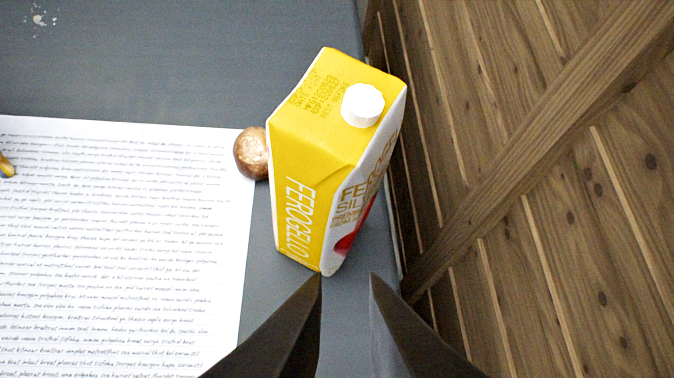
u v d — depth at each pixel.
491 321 0.469
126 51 0.486
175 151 0.432
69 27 0.494
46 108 0.442
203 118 0.454
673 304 0.253
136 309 0.360
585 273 0.327
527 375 0.412
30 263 0.369
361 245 0.406
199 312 0.364
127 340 0.348
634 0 0.251
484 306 0.495
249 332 0.361
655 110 0.261
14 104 0.440
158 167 0.422
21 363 0.334
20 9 0.499
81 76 0.464
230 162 0.432
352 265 0.396
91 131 0.433
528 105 0.395
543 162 0.353
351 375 0.353
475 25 0.496
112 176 0.413
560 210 0.354
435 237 0.592
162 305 0.363
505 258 0.446
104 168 0.416
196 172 0.424
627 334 0.289
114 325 0.353
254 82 0.483
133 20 0.508
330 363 0.356
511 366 0.435
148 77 0.472
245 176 0.416
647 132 0.267
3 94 0.445
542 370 0.387
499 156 0.411
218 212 0.406
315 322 0.106
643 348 0.276
